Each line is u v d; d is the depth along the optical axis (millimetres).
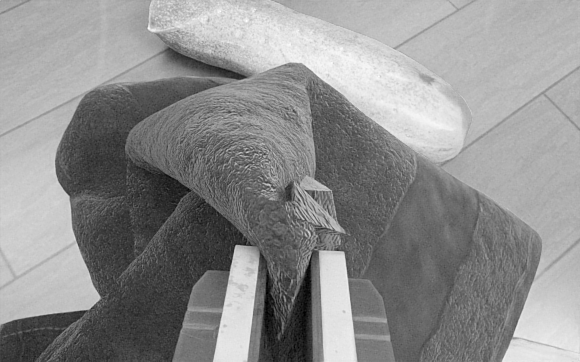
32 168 244
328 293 87
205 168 109
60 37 271
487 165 260
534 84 279
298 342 102
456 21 292
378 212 195
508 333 214
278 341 92
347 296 87
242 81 171
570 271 242
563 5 301
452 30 289
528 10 298
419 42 285
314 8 289
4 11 275
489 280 210
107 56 269
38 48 268
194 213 173
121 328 168
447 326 197
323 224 96
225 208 103
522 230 227
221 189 101
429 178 208
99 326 167
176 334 172
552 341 229
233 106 129
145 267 173
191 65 270
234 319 81
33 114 254
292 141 131
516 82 279
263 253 92
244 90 150
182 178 121
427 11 293
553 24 295
